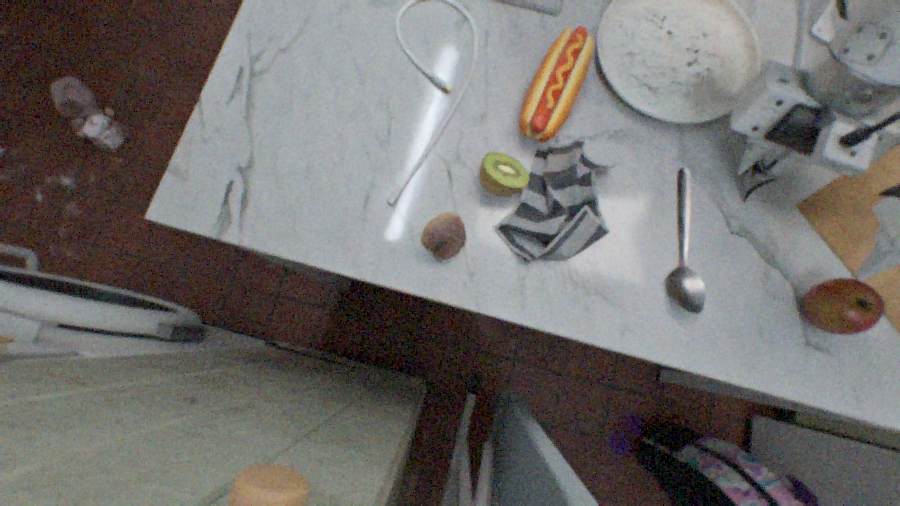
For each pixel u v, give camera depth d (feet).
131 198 4.398
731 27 1.724
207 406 1.434
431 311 4.209
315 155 1.604
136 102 4.633
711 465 2.961
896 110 1.270
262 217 1.547
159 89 4.670
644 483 3.908
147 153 4.505
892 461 2.675
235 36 1.708
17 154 4.474
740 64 1.694
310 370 2.715
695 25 1.733
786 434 3.499
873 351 1.488
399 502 3.831
